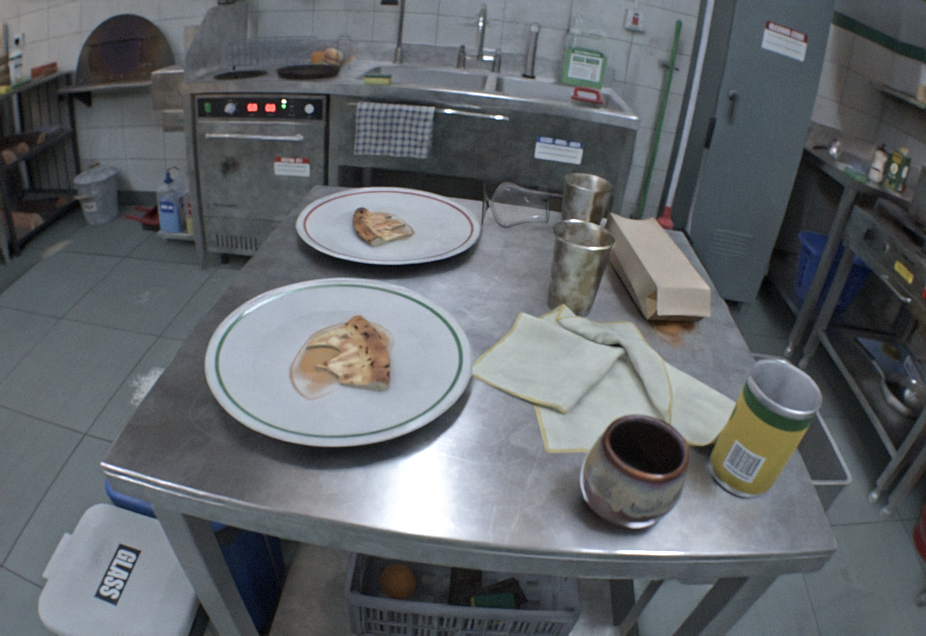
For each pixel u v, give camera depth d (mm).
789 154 2090
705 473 493
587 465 439
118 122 2667
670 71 2311
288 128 2028
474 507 444
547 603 1018
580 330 657
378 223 853
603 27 2306
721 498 466
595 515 446
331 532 423
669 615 1227
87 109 2618
